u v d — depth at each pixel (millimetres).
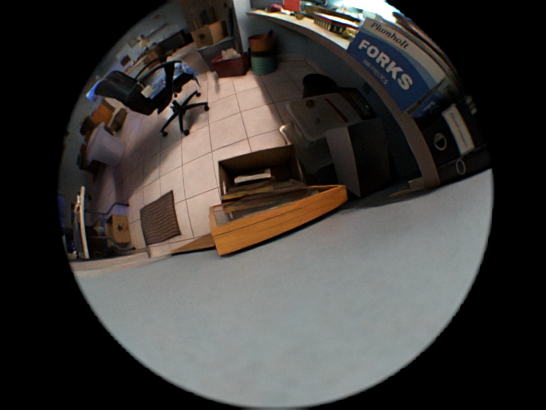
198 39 672
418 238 59
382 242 93
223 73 1114
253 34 752
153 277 148
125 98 335
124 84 278
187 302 77
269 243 311
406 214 115
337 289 64
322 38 194
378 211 203
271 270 136
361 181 638
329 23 166
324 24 187
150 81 504
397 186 377
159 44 1223
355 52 133
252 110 1064
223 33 762
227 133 1029
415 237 64
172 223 905
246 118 1050
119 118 1107
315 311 51
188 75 607
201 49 794
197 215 919
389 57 81
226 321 54
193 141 1034
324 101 661
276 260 167
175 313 56
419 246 51
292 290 82
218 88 1156
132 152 1086
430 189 128
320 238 205
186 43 1721
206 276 152
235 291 98
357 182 512
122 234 778
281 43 943
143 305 52
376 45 84
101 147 631
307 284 84
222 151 1000
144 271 188
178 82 597
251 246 337
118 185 1016
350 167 521
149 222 911
